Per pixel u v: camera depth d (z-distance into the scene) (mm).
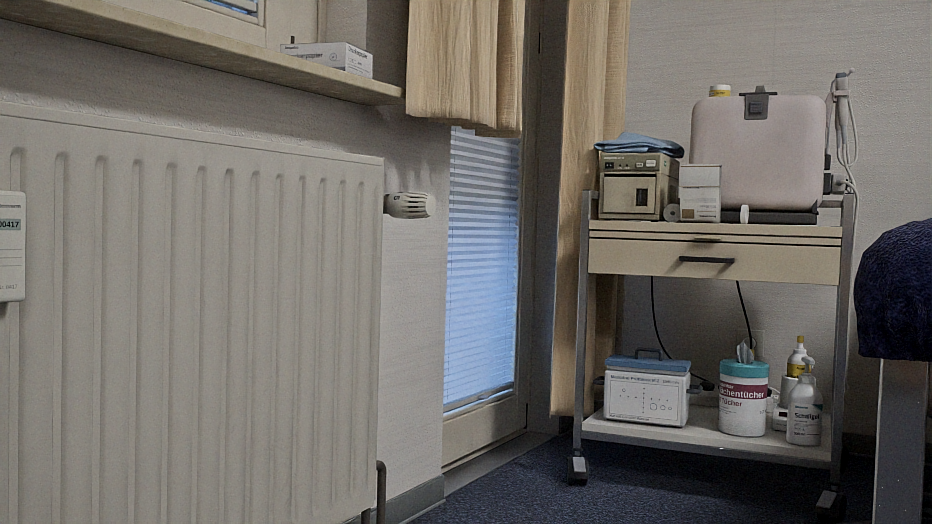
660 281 2769
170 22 1056
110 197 978
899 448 567
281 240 1248
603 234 2099
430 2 1576
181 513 1097
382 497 1598
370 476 1482
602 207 2185
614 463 2341
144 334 1031
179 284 1076
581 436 2135
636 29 2785
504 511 1920
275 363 1254
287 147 1244
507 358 2505
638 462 2358
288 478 1284
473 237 2278
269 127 1403
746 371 2021
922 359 551
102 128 964
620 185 2159
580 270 2124
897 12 2434
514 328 2523
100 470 990
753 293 2636
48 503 926
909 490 564
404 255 1790
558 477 2194
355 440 1442
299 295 1295
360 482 1454
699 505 2004
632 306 2814
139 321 1027
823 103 2049
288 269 1260
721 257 1993
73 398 947
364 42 1633
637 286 2805
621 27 2462
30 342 898
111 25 1007
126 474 1017
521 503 1979
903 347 549
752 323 2640
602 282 2494
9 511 893
